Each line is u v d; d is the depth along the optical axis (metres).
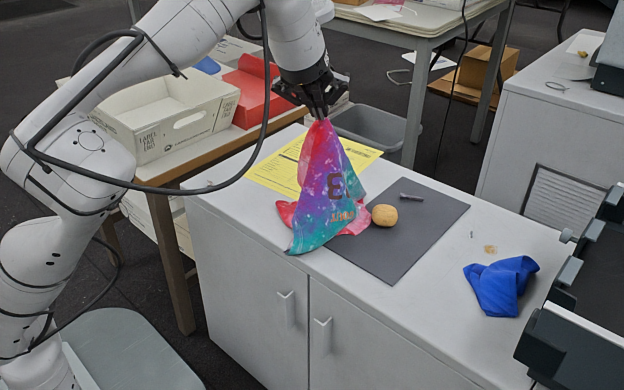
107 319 1.111
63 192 0.438
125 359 1.024
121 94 1.298
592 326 0.523
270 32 0.602
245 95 1.388
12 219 1.881
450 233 0.897
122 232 1.814
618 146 1.324
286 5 0.562
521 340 0.591
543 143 1.468
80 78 0.452
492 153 1.603
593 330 0.519
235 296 1.103
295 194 0.999
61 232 0.482
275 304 0.984
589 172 1.409
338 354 0.899
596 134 1.350
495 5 1.748
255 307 1.056
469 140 2.363
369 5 1.666
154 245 1.753
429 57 1.547
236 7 0.495
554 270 0.818
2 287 0.568
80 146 0.443
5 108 2.679
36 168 0.433
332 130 0.826
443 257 0.844
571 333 0.541
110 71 0.440
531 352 0.589
